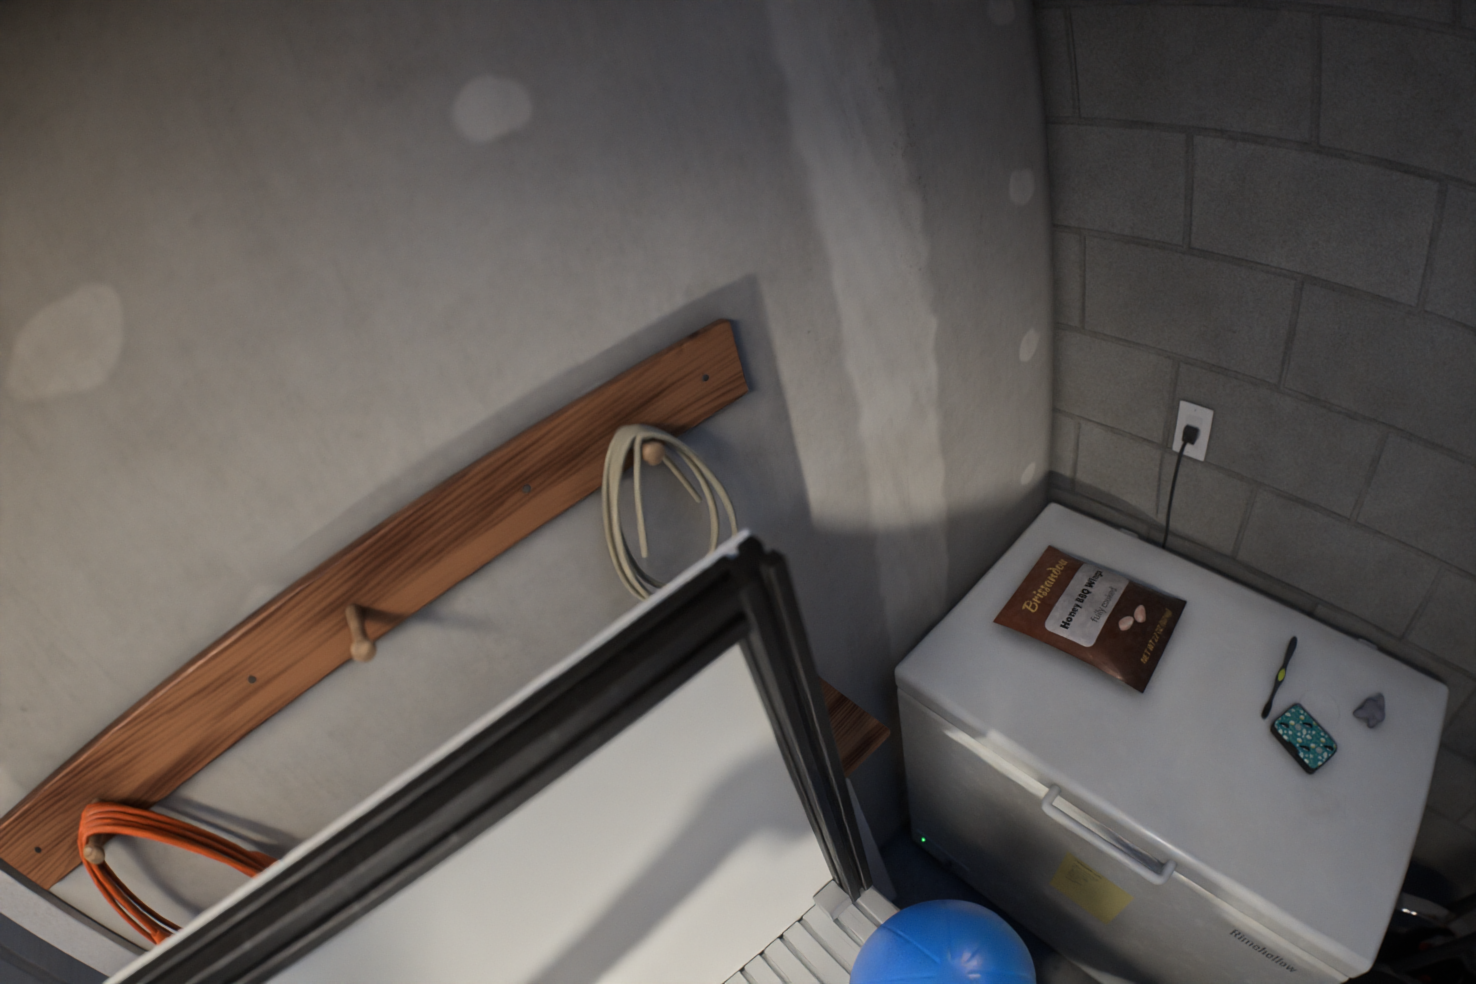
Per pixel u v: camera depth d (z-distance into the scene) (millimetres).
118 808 364
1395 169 531
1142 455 1171
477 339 523
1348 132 562
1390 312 636
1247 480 991
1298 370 814
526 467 577
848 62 656
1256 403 908
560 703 378
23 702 317
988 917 592
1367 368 707
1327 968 529
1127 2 707
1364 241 623
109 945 381
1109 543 1188
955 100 790
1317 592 949
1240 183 742
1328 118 575
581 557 675
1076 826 809
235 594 445
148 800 403
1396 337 644
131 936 413
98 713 372
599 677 388
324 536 488
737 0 543
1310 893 577
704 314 667
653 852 522
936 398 996
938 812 1323
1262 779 732
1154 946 871
